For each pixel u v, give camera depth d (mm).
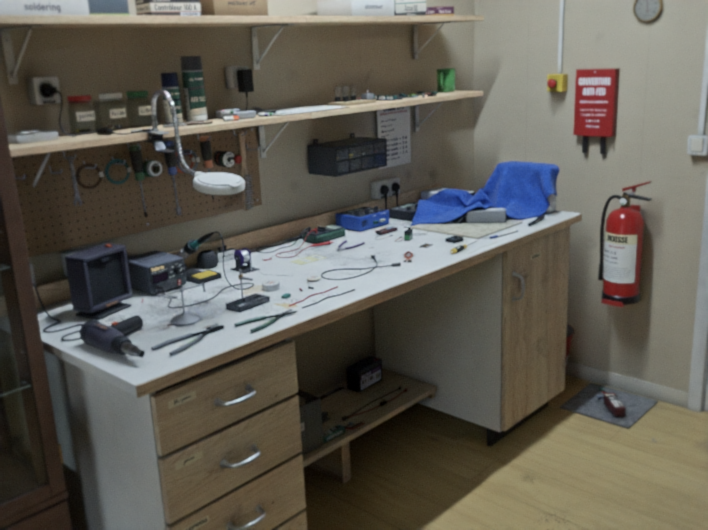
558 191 3373
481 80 3514
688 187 2986
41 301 2015
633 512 2513
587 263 3356
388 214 2932
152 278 2177
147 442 1743
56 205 2120
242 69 2492
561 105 3271
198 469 1801
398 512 2563
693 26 2842
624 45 3030
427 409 3274
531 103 3366
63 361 1963
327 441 2650
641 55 2994
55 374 2017
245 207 2558
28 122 2063
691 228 3014
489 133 3549
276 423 1968
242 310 2024
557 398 3325
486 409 2905
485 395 2893
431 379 3066
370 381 3064
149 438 1732
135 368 1690
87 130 2106
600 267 3190
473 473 2775
